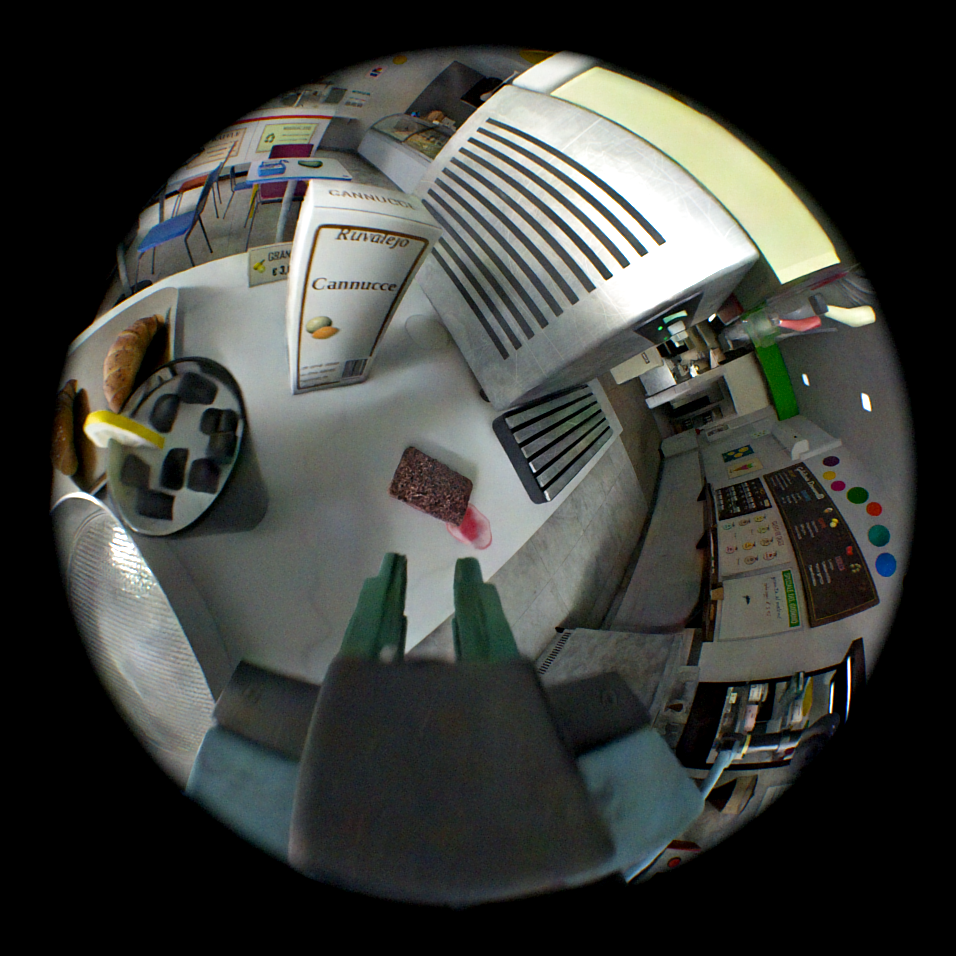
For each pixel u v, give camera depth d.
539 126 0.087
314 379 0.211
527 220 0.182
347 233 0.088
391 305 0.172
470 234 0.229
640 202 0.107
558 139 0.094
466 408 0.356
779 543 1.148
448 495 0.292
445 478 0.295
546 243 0.188
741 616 1.006
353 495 0.235
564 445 0.423
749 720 0.348
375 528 0.240
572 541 1.920
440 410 0.328
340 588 0.202
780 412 2.326
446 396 0.340
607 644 1.151
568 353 0.239
